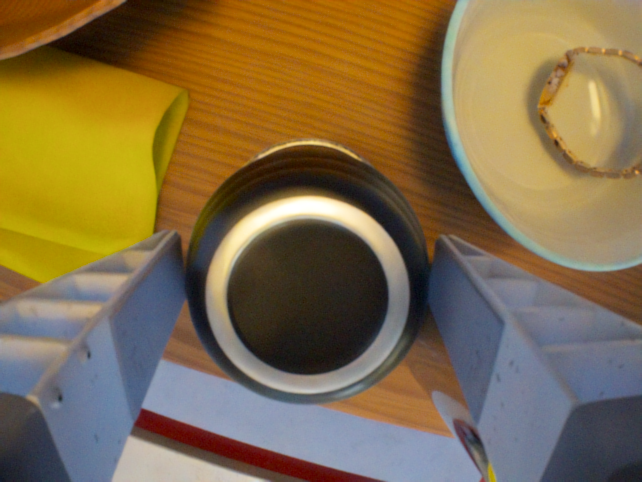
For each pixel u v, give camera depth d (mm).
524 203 227
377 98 238
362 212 102
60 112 201
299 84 236
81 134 206
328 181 102
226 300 104
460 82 217
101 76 207
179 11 227
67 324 83
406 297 105
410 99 239
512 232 174
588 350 71
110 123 201
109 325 80
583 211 222
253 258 104
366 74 236
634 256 180
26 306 82
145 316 97
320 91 237
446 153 244
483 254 114
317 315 106
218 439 379
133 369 89
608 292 260
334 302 106
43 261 240
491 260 112
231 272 103
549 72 229
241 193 104
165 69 232
